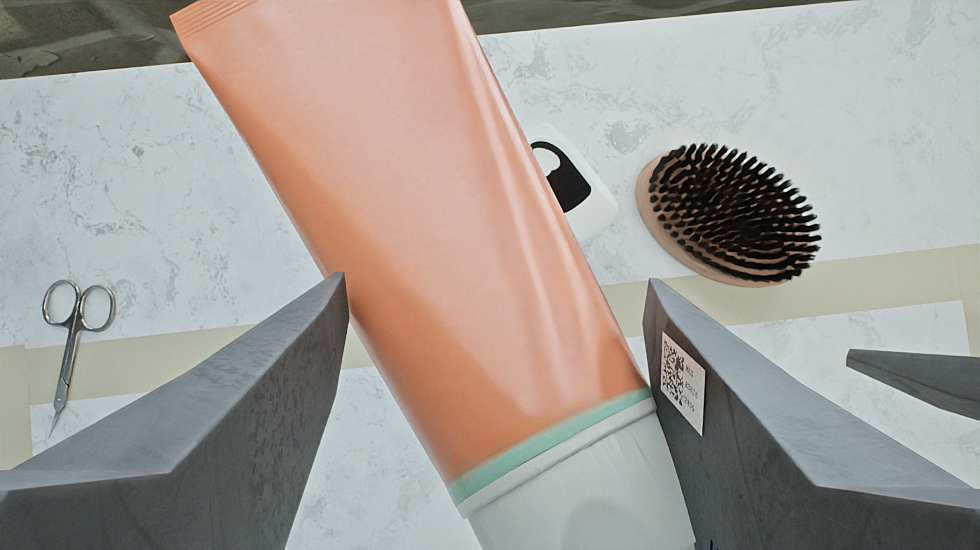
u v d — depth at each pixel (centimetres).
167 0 83.1
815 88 43.4
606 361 11.5
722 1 101.4
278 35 15.4
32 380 40.7
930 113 43.4
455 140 13.2
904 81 43.6
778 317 42.2
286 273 41.6
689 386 10.3
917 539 5.8
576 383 11.0
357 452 40.9
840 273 42.5
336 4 15.5
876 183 43.0
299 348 10.2
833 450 7.8
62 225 41.5
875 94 43.4
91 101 42.1
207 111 42.2
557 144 35.9
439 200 12.7
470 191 12.7
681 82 43.2
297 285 41.6
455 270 12.1
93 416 40.6
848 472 7.4
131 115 42.1
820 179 42.9
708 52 43.4
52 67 98.1
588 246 42.2
